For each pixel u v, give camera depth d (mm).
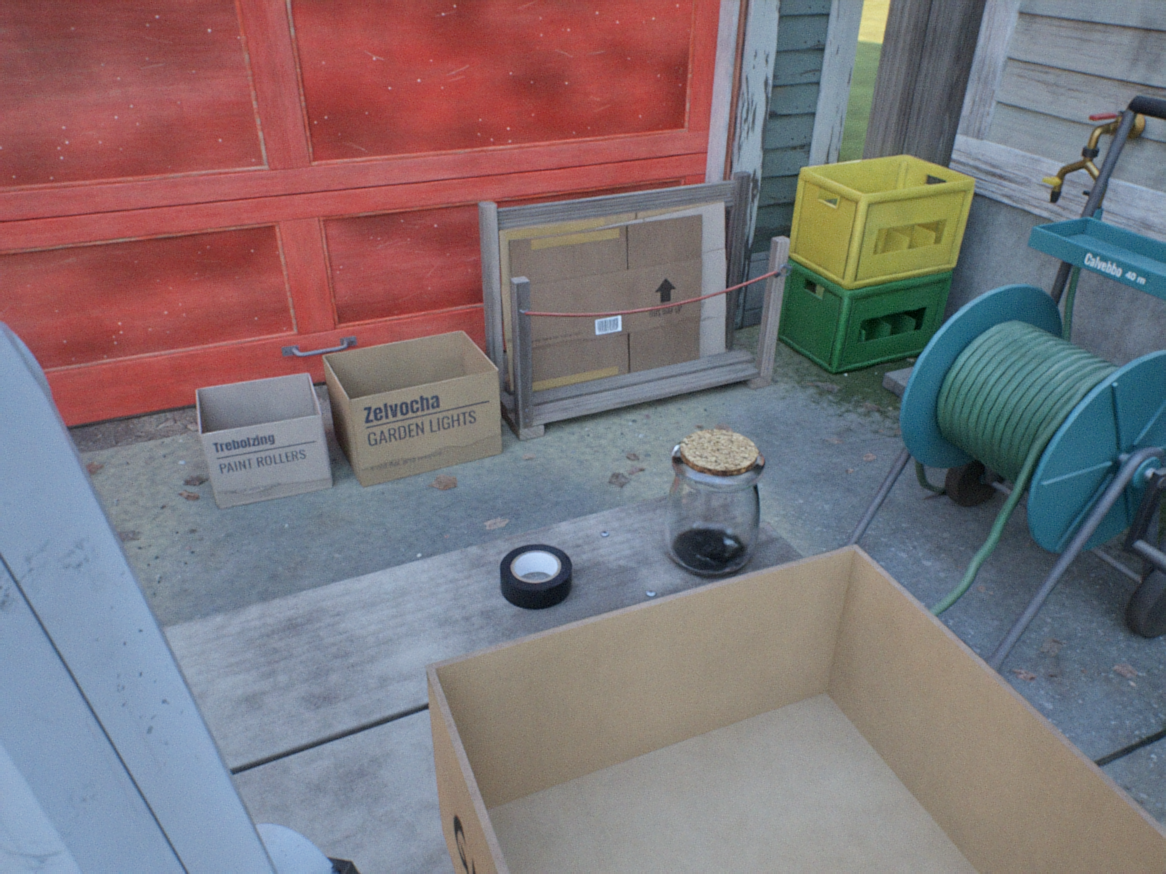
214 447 2043
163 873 231
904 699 521
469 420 2256
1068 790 422
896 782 540
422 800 527
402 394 2135
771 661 557
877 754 556
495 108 2486
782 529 2100
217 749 250
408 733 567
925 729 509
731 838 506
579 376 2568
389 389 2399
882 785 538
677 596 497
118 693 216
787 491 2233
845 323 2669
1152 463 1573
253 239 2380
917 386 1783
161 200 2235
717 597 508
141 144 2171
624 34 2543
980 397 1715
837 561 535
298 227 2402
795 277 2827
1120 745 1597
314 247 2444
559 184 2658
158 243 2289
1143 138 2322
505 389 2564
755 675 558
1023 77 2588
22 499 192
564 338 2503
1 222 2124
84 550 206
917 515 2160
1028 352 1692
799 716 580
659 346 2647
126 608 218
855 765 549
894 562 2008
